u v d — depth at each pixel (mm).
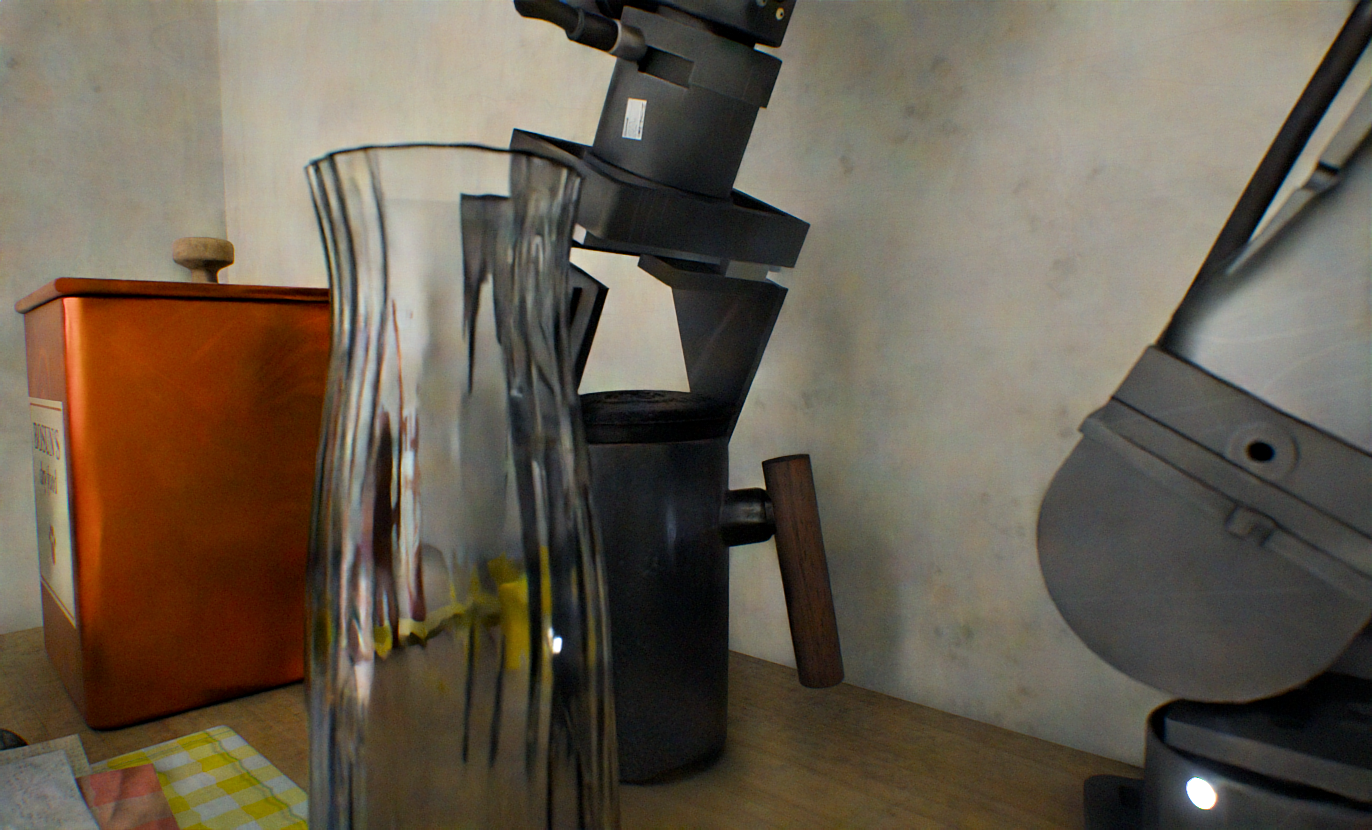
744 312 346
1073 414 330
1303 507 164
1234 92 287
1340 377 156
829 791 303
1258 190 217
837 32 395
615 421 294
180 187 932
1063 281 330
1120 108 312
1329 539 161
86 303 351
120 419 361
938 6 360
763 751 335
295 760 335
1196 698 179
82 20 860
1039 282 337
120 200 890
